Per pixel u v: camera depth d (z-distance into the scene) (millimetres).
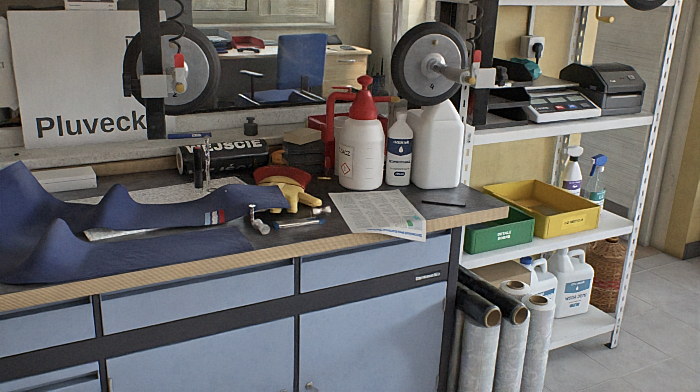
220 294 1566
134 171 2035
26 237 1545
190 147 2016
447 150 1954
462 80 1639
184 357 1571
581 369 2627
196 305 1545
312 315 1713
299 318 1698
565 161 2716
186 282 1528
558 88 2415
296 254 1592
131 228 1609
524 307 1891
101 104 2077
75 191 1860
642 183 2541
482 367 1944
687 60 3486
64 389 1453
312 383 1779
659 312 3090
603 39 3854
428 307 1902
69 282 1352
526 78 2205
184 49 1615
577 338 2648
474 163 2732
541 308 2017
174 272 1455
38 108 1995
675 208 3659
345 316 1767
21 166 1673
